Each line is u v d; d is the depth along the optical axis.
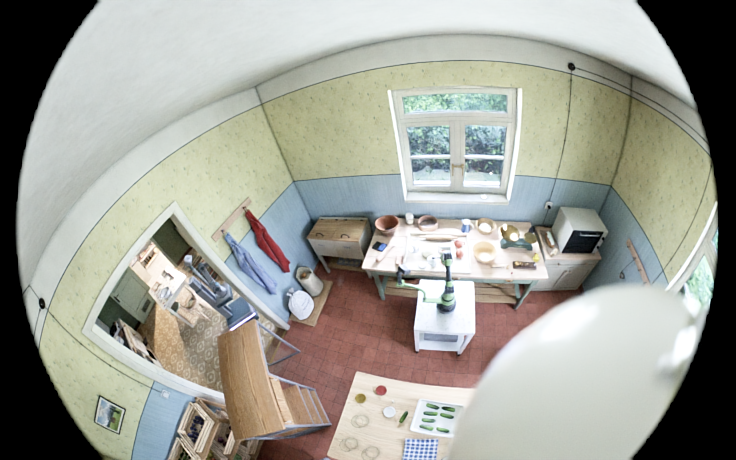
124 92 0.211
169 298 2.388
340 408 1.718
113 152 0.515
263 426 0.936
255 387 1.181
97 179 0.554
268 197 2.279
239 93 1.662
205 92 0.890
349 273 3.132
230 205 1.786
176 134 1.143
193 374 2.063
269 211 2.308
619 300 0.054
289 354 2.298
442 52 1.252
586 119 1.065
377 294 2.760
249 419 0.971
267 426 0.938
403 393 1.194
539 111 1.268
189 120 1.227
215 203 1.619
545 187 1.708
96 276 0.551
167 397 0.833
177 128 1.138
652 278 0.572
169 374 1.032
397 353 2.104
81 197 0.435
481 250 1.930
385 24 0.764
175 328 2.779
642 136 0.605
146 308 3.104
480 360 1.789
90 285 0.487
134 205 0.884
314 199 2.816
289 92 1.827
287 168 2.554
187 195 1.336
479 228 2.134
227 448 0.936
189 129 1.250
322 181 2.559
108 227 0.677
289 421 1.055
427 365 1.920
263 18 0.342
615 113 0.821
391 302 2.624
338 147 2.169
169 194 1.173
